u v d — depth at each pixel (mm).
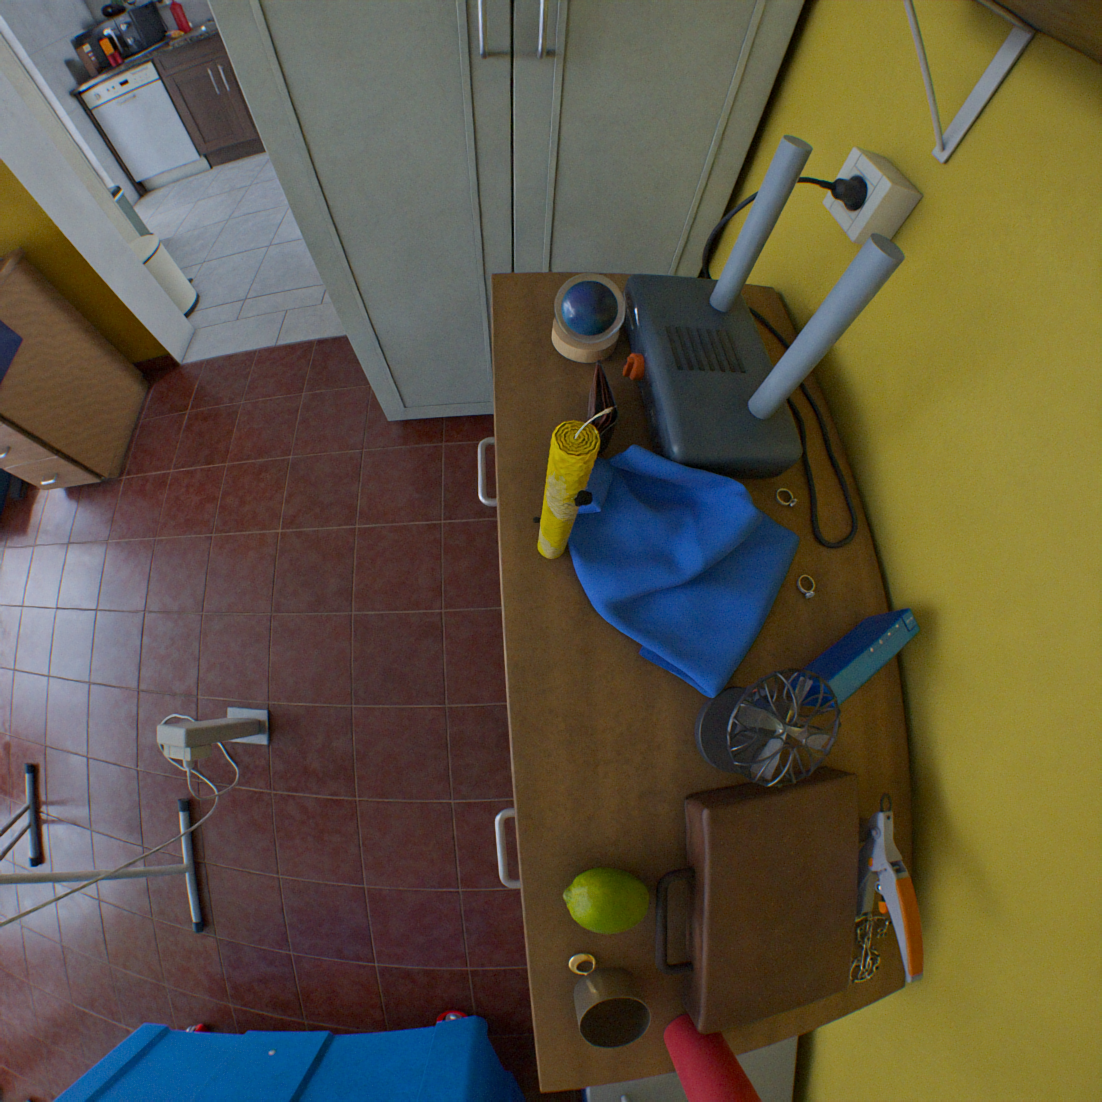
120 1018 583
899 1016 238
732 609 379
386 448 1290
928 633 347
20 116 456
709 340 422
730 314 438
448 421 1325
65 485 1131
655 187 590
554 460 229
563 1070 232
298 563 1159
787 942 244
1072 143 122
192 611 1093
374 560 1171
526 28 348
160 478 1234
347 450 1283
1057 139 131
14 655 975
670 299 440
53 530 1148
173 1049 464
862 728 353
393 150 500
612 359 486
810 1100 293
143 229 1598
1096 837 135
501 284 524
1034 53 113
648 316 430
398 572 1163
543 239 693
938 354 311
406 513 1220
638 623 379
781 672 284
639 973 274
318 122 433
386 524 1209
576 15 333
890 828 274
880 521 421
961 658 302
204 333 1458
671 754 348
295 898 842
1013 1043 118
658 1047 241
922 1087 166
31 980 553
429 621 1122
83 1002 574
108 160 1583
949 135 213
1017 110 148
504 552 405
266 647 1074
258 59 323
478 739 1026
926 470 348
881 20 215
